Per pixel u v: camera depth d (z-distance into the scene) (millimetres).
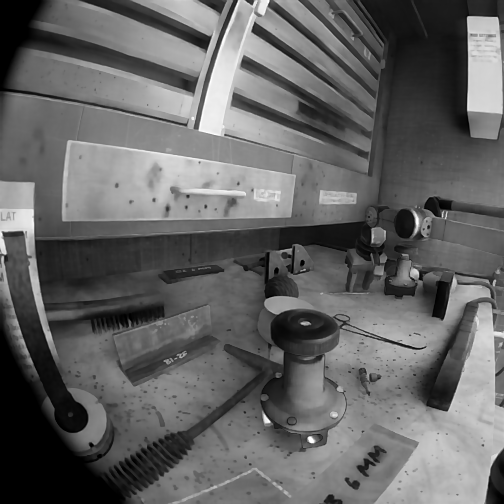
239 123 402
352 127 847
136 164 234
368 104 840
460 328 331
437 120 899
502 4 592
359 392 256
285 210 519
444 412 224
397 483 129
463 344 301
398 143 958
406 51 946
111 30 158
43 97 100
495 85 563
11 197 73
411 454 159
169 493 60
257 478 113
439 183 895
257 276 593
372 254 494
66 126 136
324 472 132
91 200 181
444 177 888
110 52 176
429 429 198
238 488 96
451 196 878
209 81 318
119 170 213
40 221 116
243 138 421
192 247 758
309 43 521
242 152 402
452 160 877
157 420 127
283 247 1171
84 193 171
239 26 334
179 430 130
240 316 385
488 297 584
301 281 617
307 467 138
